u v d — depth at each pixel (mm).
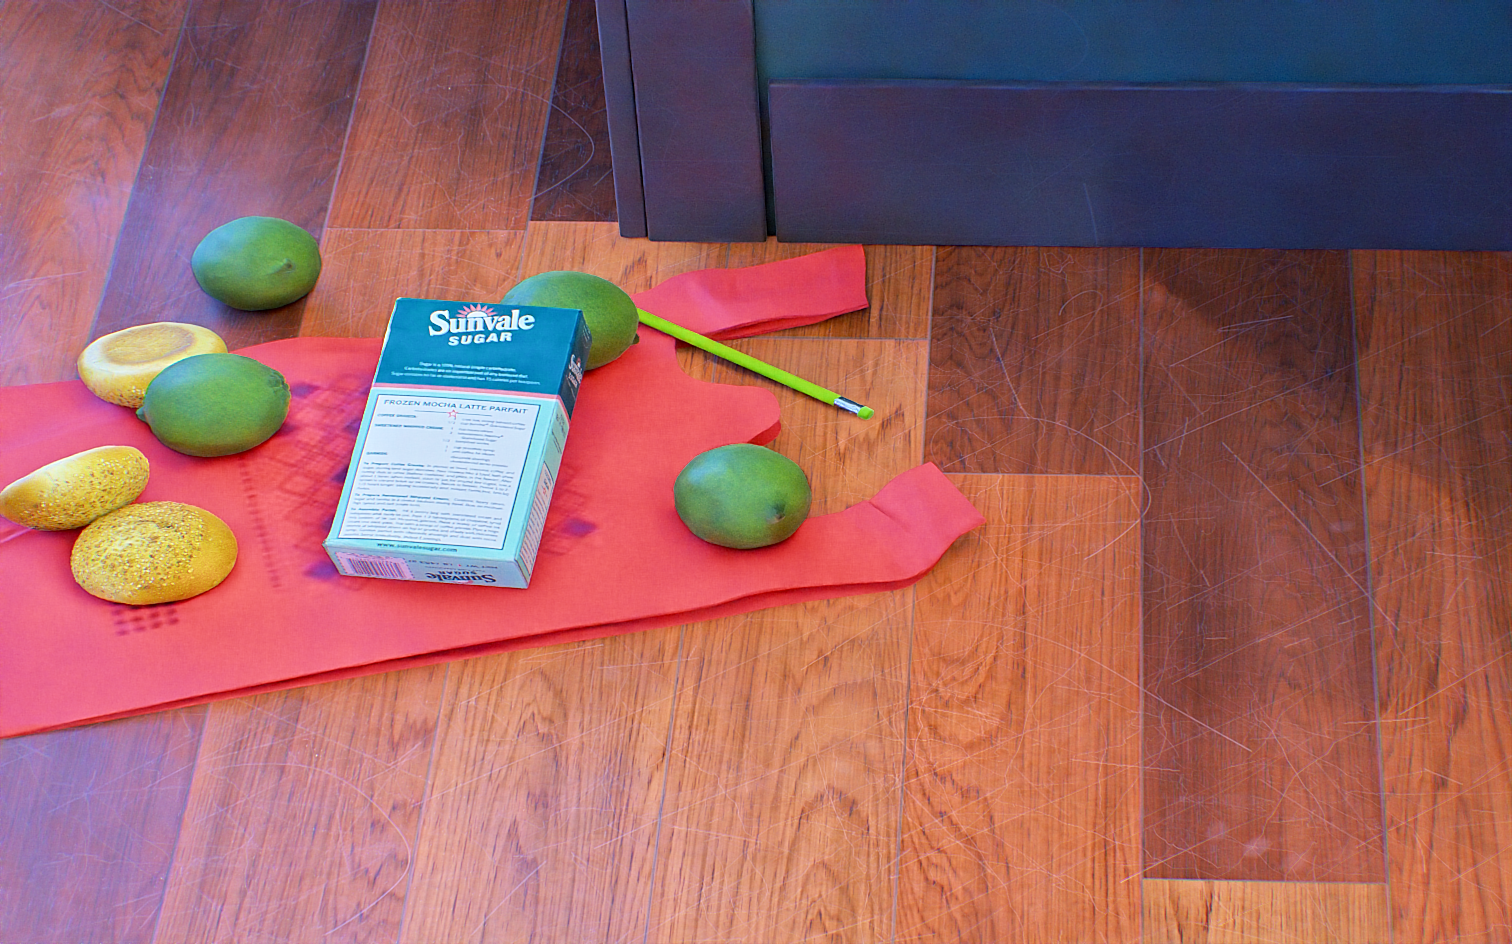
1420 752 1961
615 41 2150
